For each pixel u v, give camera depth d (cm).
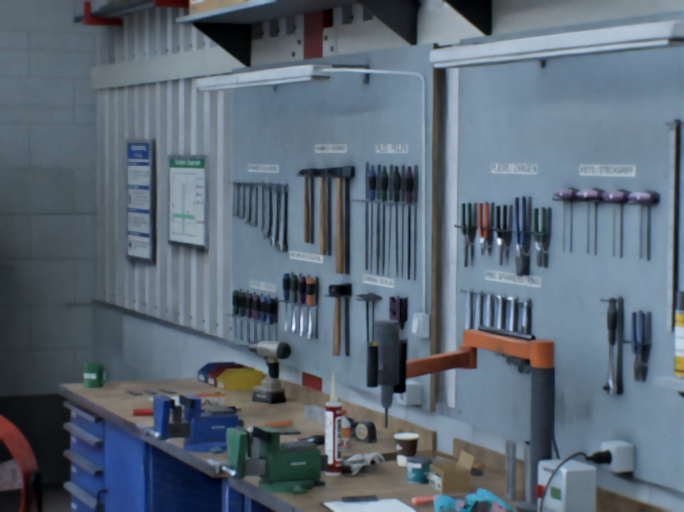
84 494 692.5
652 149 444.5
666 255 439.4
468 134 539.3
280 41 693.5
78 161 964.5
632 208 453.6
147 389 702.7
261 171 710.6
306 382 673.4
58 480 970.0
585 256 475.9
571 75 481.2
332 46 642.5
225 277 764.8
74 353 970.0
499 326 518.9
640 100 449.3
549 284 494.4
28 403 961.0
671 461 438.9
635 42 400.9
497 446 529.4
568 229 484.1
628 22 453.9
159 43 846.8
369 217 610.5
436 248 571.1
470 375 540.8
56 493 940.2
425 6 579.0
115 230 937.9
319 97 651.5
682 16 431.1
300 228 671.6
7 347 954.8
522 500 484.0
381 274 601.9
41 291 960.5
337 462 519.7
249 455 496.0
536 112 499.6
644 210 448.4
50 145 957.9
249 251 725.6
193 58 796.5
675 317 422.0
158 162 851.6
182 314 820.0
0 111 946.2
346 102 627.8
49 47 954.7
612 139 462.1
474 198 536.3
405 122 581.7
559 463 457.6
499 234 516.6
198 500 625.9
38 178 956.3
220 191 766.1
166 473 620.6
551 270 493.2
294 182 676.7
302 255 670.2
